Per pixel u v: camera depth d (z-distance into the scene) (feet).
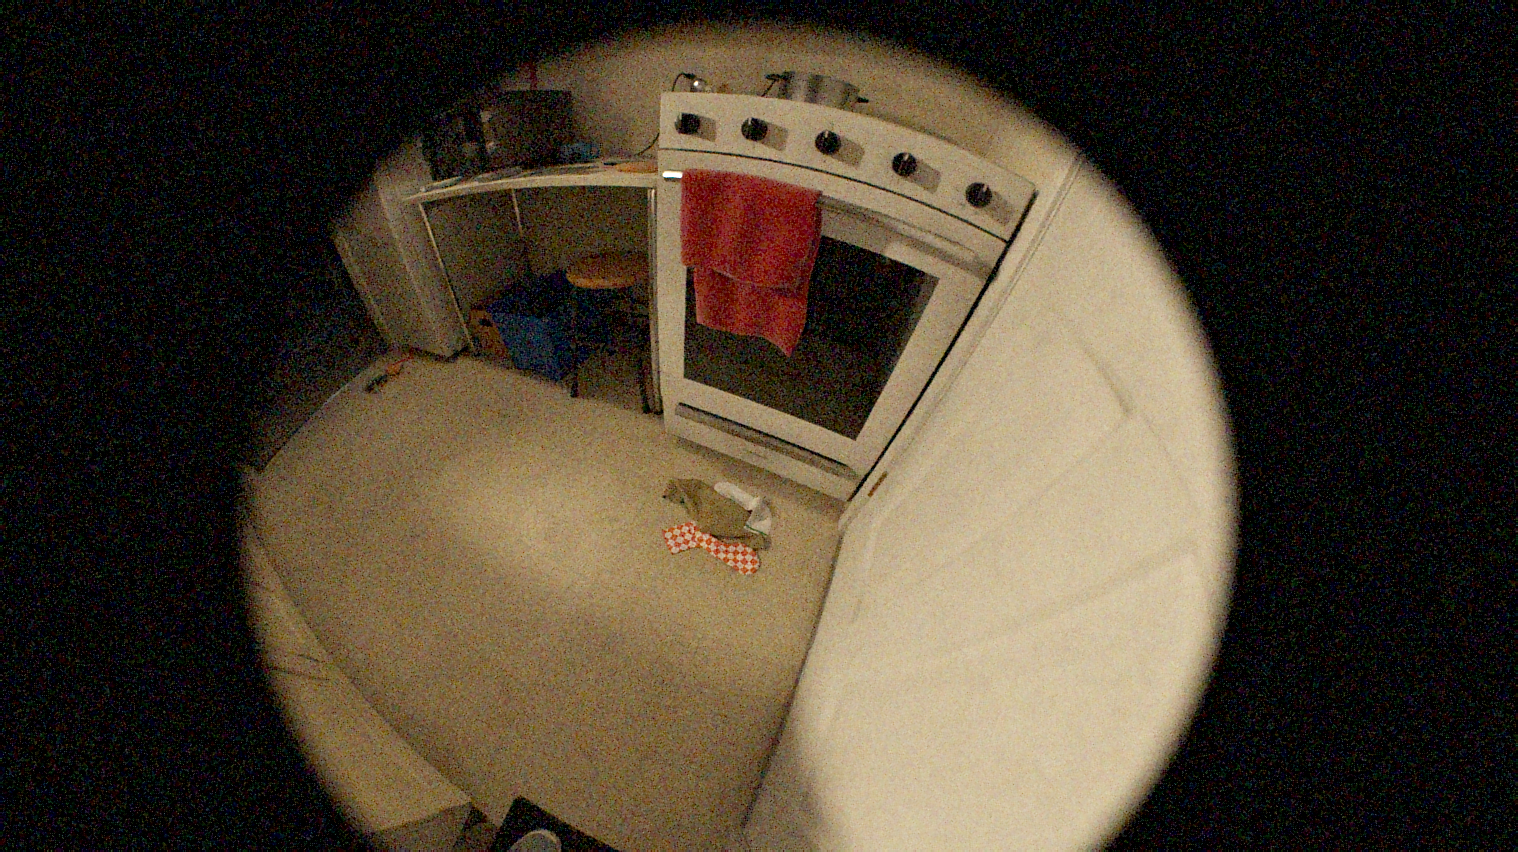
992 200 1.029
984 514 1.045
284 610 1.477
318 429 3.079
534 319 3.082
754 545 3.013
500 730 1.948
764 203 1.298
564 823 1.665
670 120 1.193
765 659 2.534
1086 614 0.509
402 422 3.317
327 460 2.849
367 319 4.083
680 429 3.313
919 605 1.224
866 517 2.550
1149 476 0.410
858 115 0.964
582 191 3.240
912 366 1.917
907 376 1.985
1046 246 0.884
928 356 1.819
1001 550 0.853
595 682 2.272
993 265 1.255
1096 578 0.492
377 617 2.138
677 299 2.152
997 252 1.196
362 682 1.822
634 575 2.765
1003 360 1.156
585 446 3.418
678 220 1.680
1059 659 0.517
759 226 1.408
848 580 2.348
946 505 1.344
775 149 1.219
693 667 2.438
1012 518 0.851
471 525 2.769
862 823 0.839
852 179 1.301
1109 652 0.403
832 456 2.803
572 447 3.392
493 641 2.284
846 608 2.120
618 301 4.336
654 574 2.794
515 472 3.141
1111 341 0.551
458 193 1.901
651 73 1.923
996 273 1.247
